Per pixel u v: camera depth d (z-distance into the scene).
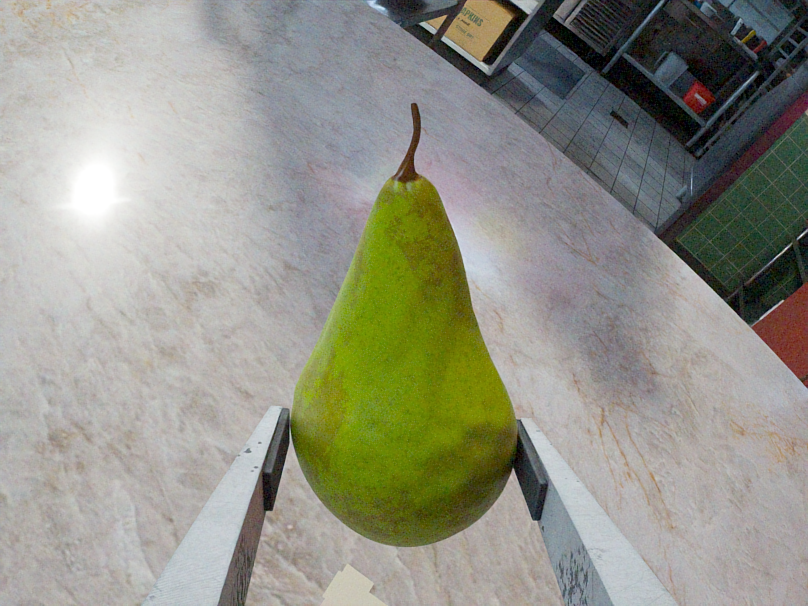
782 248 2.525
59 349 0.305
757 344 0.795
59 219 0.353
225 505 0.112
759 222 2.552
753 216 2.552
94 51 0.464
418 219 0.133
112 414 0.302
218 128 0.486
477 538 0.375
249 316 0.391
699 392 0.626
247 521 0.112
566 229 0.681
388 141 0.603
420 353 0.136
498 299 0.537
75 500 0.264
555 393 0.500
